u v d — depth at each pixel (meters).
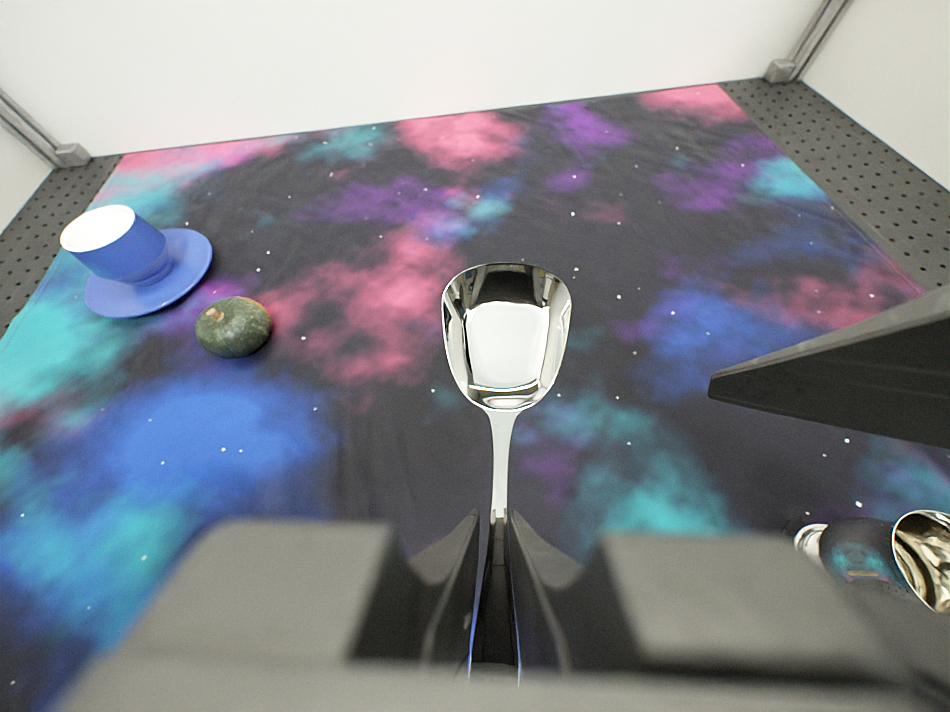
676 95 0.628
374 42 0.533
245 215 0.514
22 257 0.492
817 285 0.400
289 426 0.344
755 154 0.529
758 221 0.457
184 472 0.323
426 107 0.619
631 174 0.519
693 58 0.607
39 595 0.281
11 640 0.267
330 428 0.341
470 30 0.535
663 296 0.402
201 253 0.452
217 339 0.348
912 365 0.082
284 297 0.428
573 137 0.576
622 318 0.390
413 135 0.602
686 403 0.336
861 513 0.283
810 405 0.104
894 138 0.517
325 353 0.385
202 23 0.491
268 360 0.381
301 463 0.325
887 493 0.289
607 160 0.539
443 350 0.380
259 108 0.588
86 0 0.458
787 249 0.430
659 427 0.326
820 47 0.592
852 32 0.550
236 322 0.353
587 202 0.492
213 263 0.461
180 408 0.360
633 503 0.294
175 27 0.491
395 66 0.562
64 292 0.452
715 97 0.618
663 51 0.592
